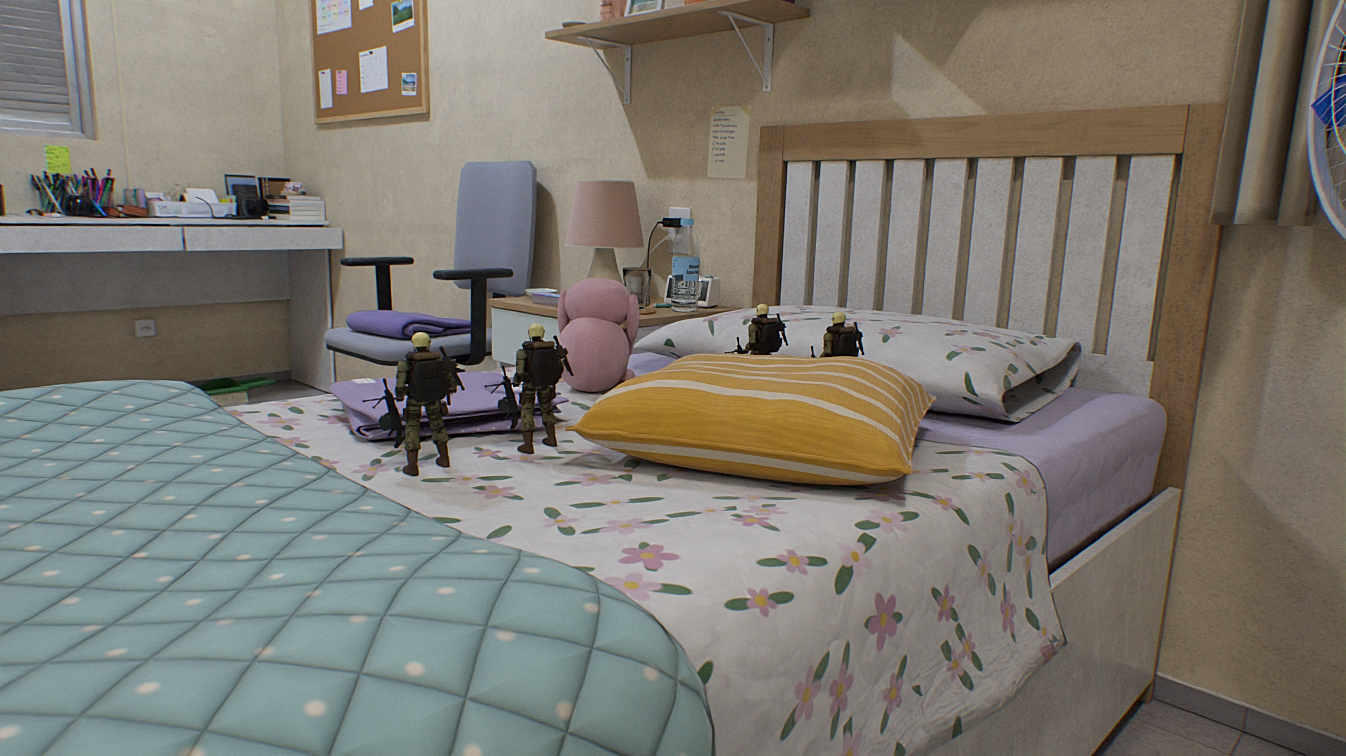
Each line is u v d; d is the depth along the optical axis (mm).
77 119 3440
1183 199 1422
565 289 2629
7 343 3300
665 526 789
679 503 874
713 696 606
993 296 1670
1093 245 1532
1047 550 1134
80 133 3413
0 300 3220
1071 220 1553
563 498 893
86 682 437
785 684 662
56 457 863
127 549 646
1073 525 1196
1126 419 1330
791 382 989
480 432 1143
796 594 697
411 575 578
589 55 2428
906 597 807
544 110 2595
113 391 1080
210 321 3808
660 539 752
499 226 2682
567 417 1237
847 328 1249
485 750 440
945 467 1011
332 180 3616
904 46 1769
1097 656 1262
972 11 1663
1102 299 1562
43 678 444
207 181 3712
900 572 805
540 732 460
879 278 1874
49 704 415
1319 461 1366
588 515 840
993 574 936
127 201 3451
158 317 3658
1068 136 1535
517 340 2108
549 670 494
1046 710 1127
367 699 442
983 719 886
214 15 3633
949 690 865
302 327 3941
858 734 749
